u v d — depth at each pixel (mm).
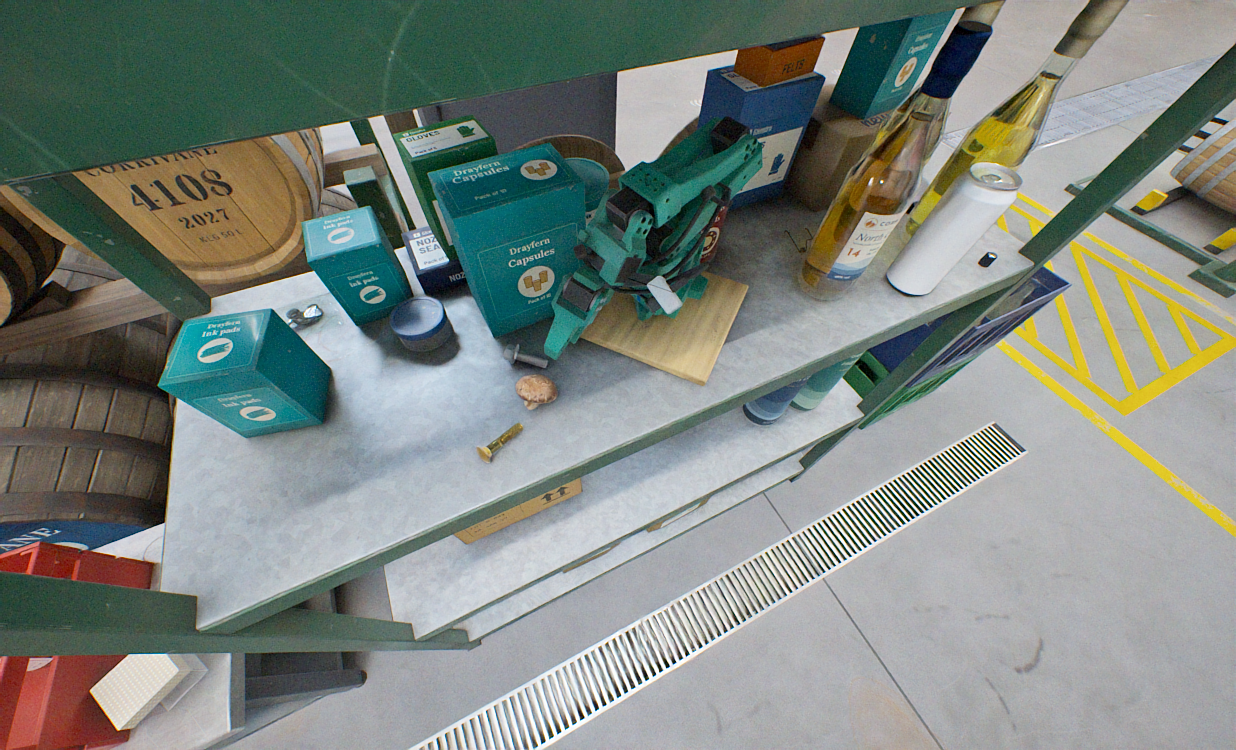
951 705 1138
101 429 944
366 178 703
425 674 1156
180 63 107
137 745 676
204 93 113
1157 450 1573
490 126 2181
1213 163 2207
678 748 1079
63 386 932
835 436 1189
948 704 1139
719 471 973
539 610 1246
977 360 1795
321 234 483
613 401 494
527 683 1148
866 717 1121
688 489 948
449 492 430
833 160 638
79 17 95
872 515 1420
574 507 921
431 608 808
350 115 130
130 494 944
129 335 1094
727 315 555
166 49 104
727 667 1176
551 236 462
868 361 1434
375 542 402
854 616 1252
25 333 784
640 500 932
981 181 468
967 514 1427
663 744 1083
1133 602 1286
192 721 694
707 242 591
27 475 830
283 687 849
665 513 917
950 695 1150
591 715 1113
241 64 112
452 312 567
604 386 505
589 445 462
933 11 196
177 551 395
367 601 1251
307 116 126
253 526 408
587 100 1858
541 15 132
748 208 708
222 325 406
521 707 1124
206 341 395
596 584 1288
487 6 125
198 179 669
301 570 388
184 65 107
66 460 878
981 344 1360
